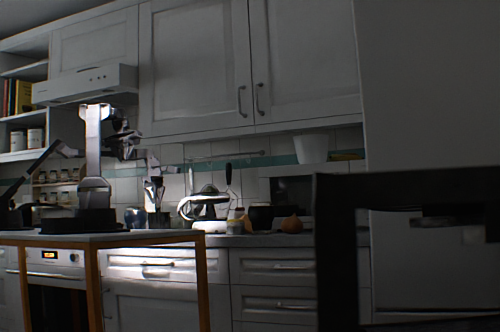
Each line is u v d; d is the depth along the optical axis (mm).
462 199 719
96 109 1768
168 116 2476
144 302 2131
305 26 2176
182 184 2795
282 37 2223
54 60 2884
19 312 2499
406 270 1569
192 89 2417
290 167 2074
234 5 2346
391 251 1597
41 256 2432
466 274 1482
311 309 1792
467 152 1511
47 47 3169
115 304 2198
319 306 723
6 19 3164
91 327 1395
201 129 2377
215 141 2719
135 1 2621
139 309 2136
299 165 2057
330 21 2125
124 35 2652
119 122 2108
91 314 1397
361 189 737
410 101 1604
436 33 1575
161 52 2520
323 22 2139
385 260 1603
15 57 3245
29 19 3209
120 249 2201
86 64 2767
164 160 2861
